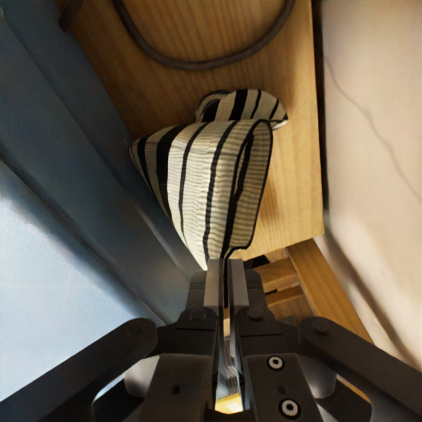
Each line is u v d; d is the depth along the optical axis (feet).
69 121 0.473
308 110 0.906
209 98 0.812
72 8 0.547
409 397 0.211
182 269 0.864
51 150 0.392
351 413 0.267
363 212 1.009
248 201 0.472
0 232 0.323
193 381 0.212
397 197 0.768
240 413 0.212
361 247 1.140
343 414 0.266
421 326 0.885
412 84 0.576
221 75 0.793
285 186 1.101
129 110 0.813
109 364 0.250
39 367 0.551
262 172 0.472
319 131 1.148
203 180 0.468
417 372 0.231
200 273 0.419
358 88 0.770
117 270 0.466
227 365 1.553
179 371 0.221
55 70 0.488
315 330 0.274
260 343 0.266
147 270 0.579
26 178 0.331
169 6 0.671
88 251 0.394
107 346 0.270
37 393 0.226
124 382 0.308
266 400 0.196
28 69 0.406
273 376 0.213
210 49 0.745
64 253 0.364
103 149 0.578
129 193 0.646
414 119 0.605
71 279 0.396
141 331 0.283
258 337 0.273
